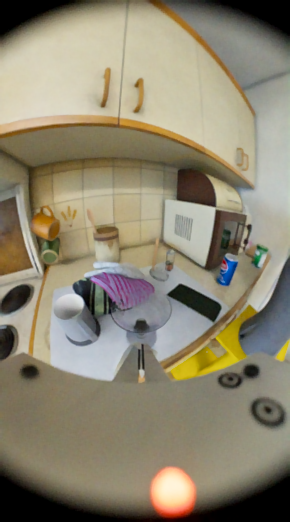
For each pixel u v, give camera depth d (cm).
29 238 36.1
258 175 59.3
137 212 66.6
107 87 10.0
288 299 17.3
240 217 48.6
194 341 24.2
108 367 18.2
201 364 73.9
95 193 51.7
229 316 29.3
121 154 43.9
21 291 34.7
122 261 59.2
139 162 53.7
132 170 54.4
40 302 31.2
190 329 27.6
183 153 39.7
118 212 61.7
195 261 56.8
